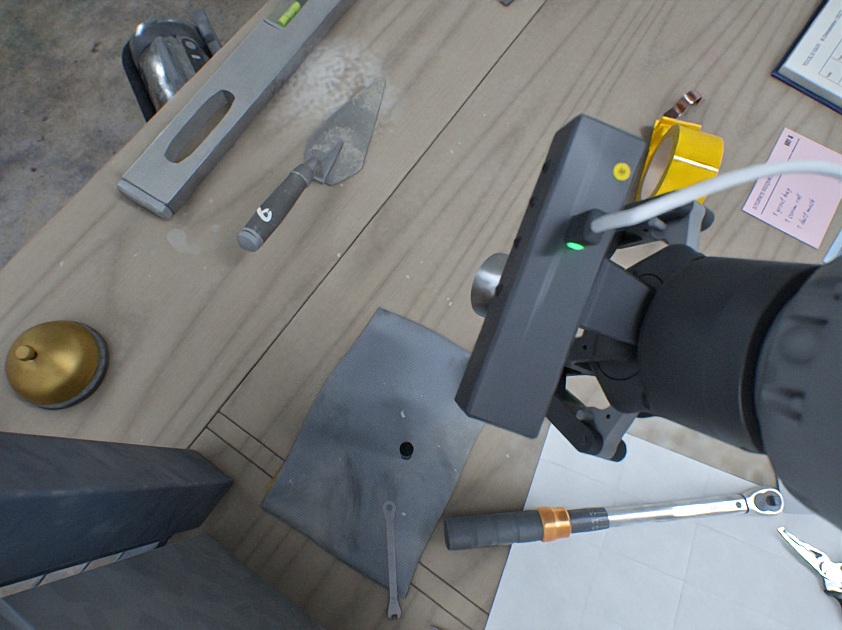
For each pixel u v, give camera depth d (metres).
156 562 0.365
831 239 0.573
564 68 0.637
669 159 0.509
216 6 1.821
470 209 0.581
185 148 0.601
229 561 0.456
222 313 0.544
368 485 0.495
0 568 0.237
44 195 1.604
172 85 1.414
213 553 0.448
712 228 0.576
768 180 0.593
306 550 0.479
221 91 0.600
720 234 0.574
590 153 0.205
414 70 0.634
